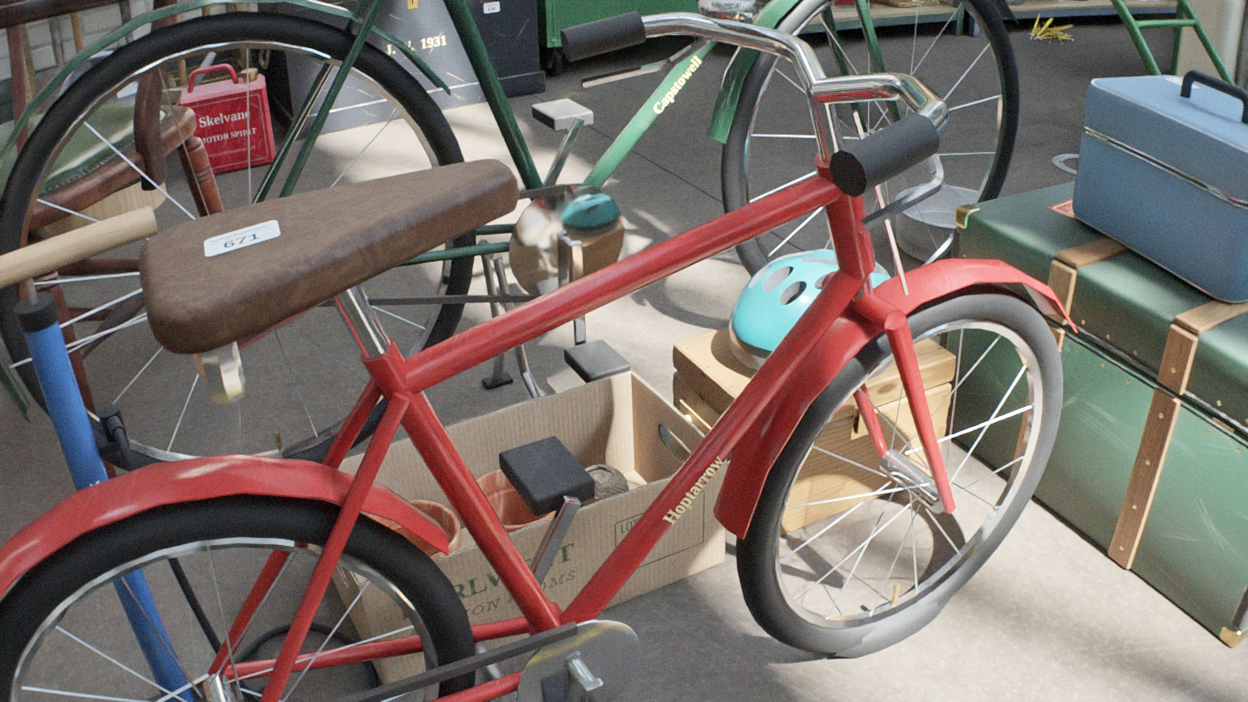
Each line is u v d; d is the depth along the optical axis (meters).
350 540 0.756
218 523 0.694
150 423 1.633
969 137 2.827
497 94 1.339
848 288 0.893
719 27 0.865
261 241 0.621
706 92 3.201
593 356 1.479
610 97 3.167
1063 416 1.329
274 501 0.720
